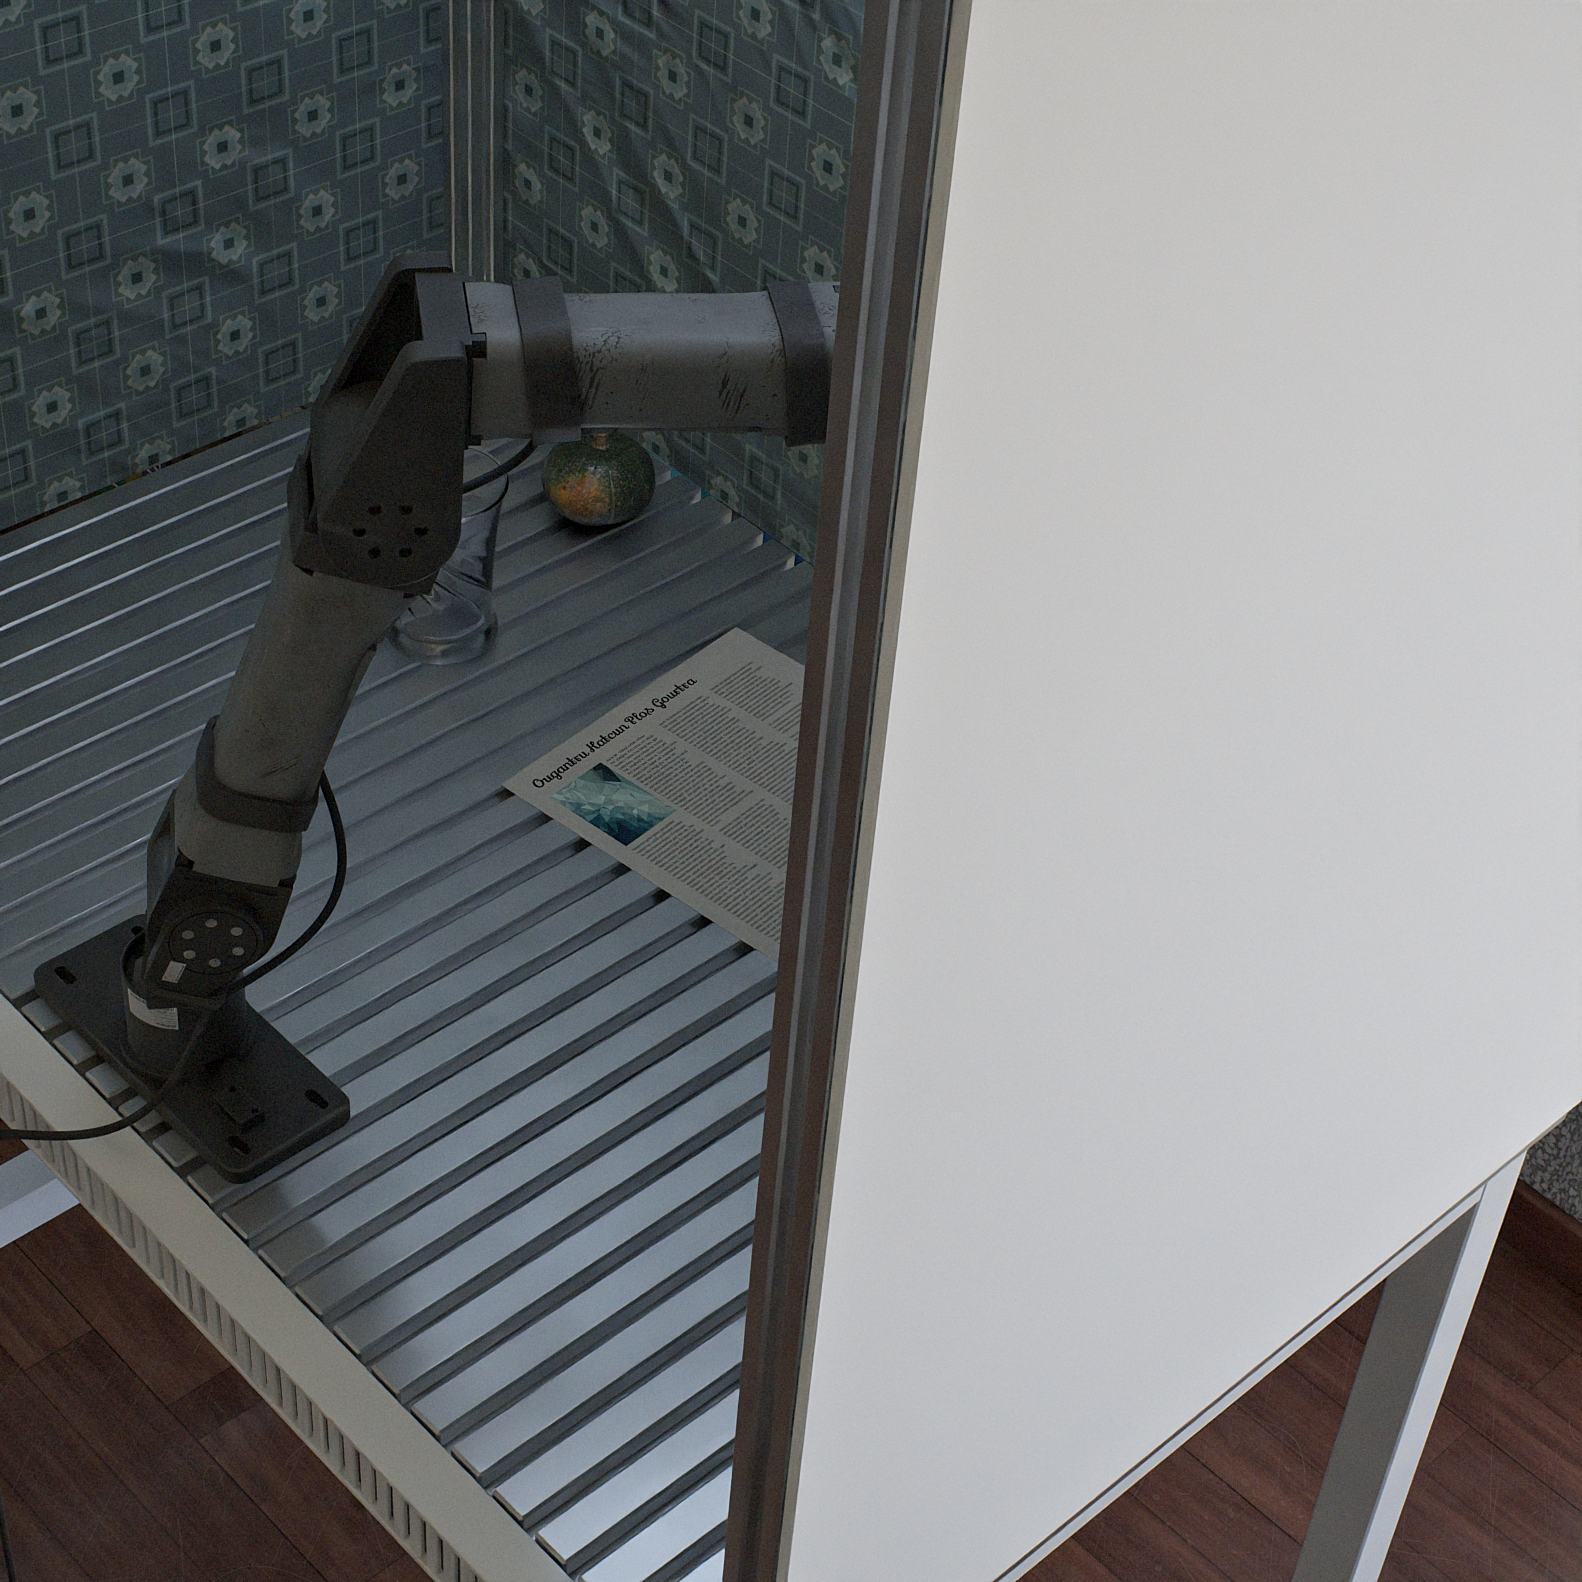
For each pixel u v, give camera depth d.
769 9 1.677
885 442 0.795
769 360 1.262
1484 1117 1.450
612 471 1.856
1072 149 0.763
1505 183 0.942
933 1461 1.177
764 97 1.713
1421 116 0.882
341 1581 2.152
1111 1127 1.125
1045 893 0.979
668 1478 1.333
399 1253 1.422
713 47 1.729
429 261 1.269
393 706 1.736
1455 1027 1.347
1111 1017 1.070
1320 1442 2.307
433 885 1.621
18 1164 2.150
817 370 1.262
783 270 1.768
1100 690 0.931
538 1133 1.503
